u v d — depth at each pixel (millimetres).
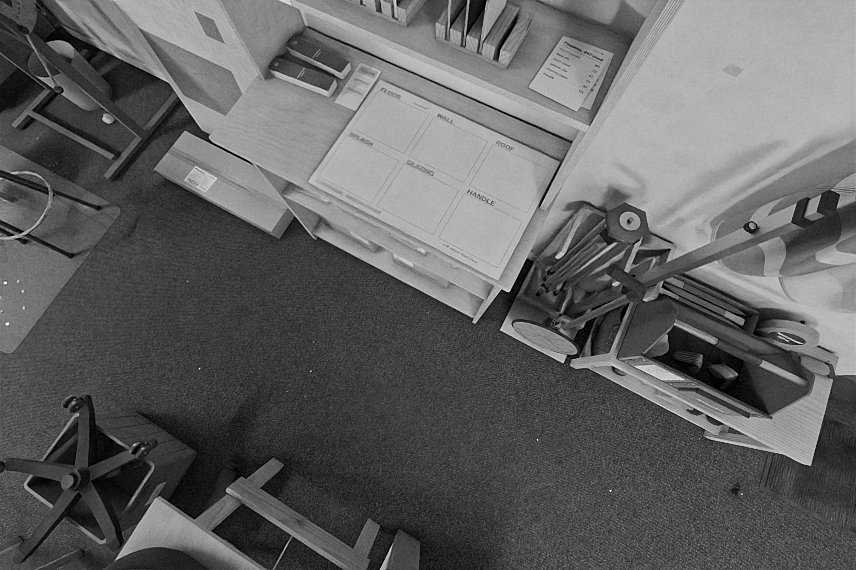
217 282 1918
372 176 1044
